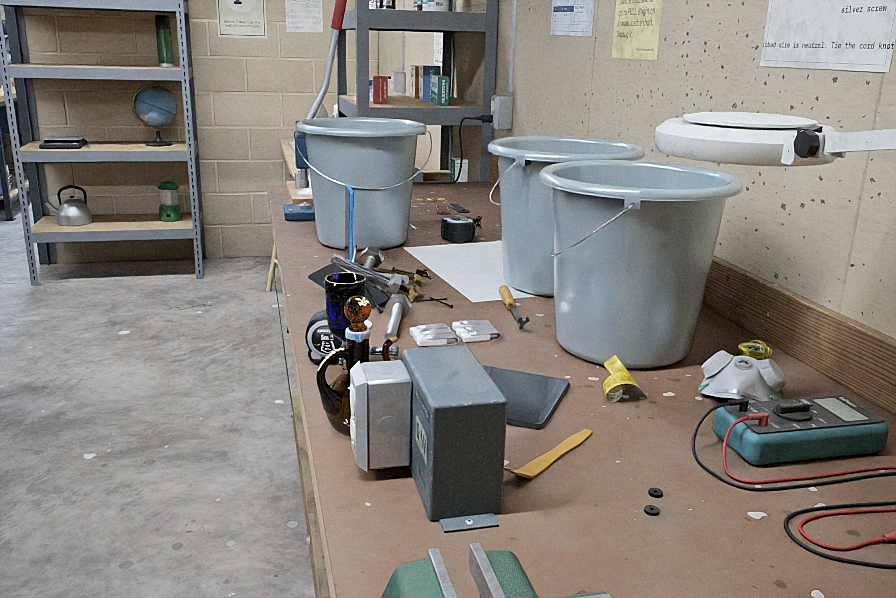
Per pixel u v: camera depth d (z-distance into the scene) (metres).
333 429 0.966
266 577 2.110
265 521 2.352
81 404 3.065
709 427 0.996
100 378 3.299
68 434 2.834
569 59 2.075
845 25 1.124
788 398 1.086
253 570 2.136
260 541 2.259
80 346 3.630
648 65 1.673
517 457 0.912
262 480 2.569
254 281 4.662
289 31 4.824
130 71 4.270
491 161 2.705
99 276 4.680
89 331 3.815
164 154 4.434
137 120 4.543
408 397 0.834
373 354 1.162
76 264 4.910
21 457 2.675
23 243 5.361
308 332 1.138
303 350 1.208
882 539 0.770
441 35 3.385
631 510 0.814
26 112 4.622
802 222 1.231
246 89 4.871
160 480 2.556
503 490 0.844
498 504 0.796
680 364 1.192
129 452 2.722
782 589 0.702
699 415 1.028
